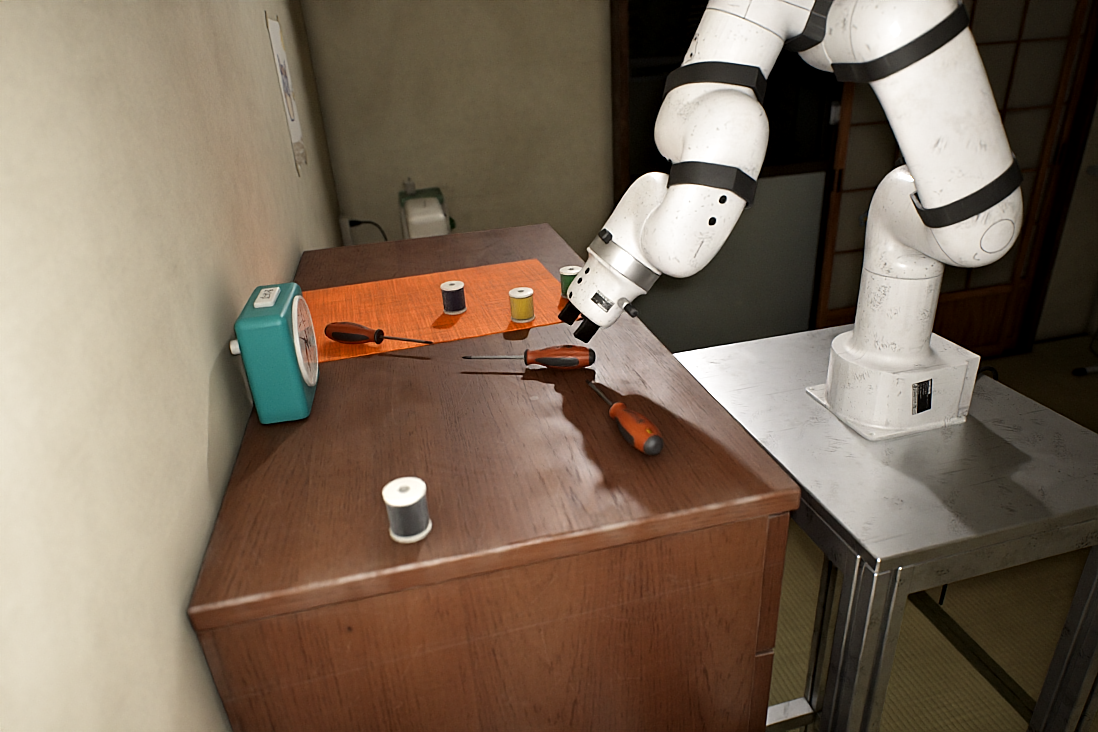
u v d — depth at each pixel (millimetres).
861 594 637
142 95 542
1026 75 2524
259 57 1120
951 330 2919
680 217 628
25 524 307
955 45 541
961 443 757
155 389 479
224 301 689
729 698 633
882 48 547
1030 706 1519
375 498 561
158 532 448
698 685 616
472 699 559
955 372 763
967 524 639
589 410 670
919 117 564
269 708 515
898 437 775
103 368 405
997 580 1855
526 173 2313
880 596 625
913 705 1537
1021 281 2929
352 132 2141
